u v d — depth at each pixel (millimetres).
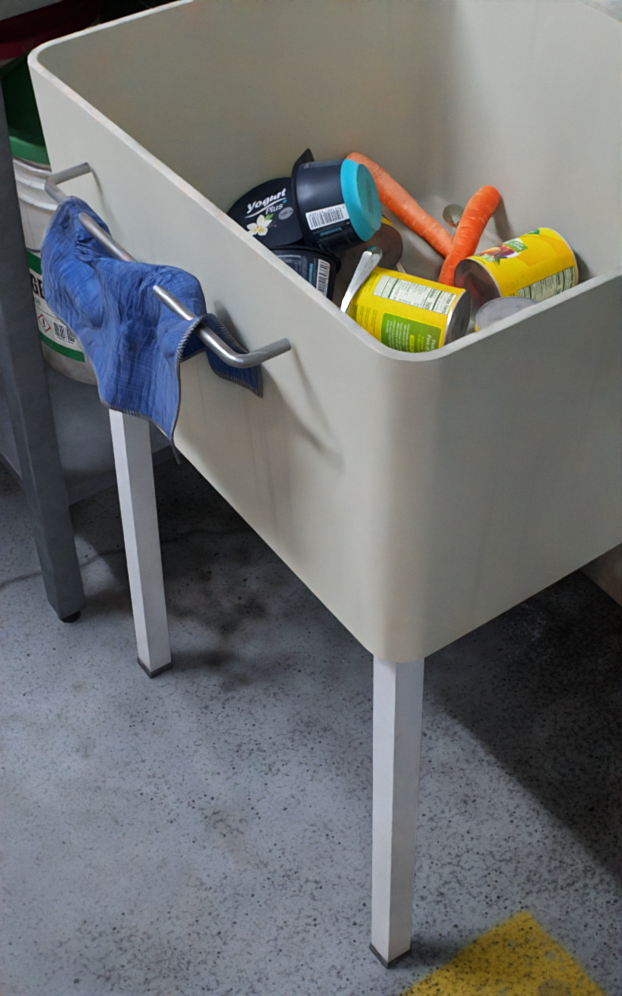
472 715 1759
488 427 989
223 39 1336
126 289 1066
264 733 1745
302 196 1354
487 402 968
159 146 1363
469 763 1707
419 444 959
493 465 1026
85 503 2038
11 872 1603
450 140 1539
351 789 1684
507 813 1654
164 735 1744
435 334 1336
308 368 1006
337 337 944
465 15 1435
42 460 1668
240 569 1943
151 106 1332
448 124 1531
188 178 1405
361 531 1060
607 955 1513
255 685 1799
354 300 1361
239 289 1045
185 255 1103
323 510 1104
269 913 1564
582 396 1039
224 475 1262
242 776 1699
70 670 1819
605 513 1186
